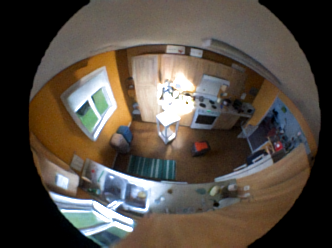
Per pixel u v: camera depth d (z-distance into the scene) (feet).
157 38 2.266
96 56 2.571
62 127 1.425
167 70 5.968
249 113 7.983
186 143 8.145
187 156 7.206
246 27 0.249
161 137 7.883
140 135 8.304
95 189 1.924
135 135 8.233
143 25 0.752
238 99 7.691
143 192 3.113
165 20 0.629
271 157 1.616
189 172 6.179
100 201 1.611
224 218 0.690
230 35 0.692
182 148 7.742
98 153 4.060
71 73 1.410
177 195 2.837
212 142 8.367
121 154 6.588
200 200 2.633
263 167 1.817
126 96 7.602
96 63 2.838
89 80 2.848
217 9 0.185
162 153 7.238
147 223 0.687
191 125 9.064
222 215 0.870
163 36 1.903
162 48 5.374
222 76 5.802
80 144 2.583
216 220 0.729
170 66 5.723
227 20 0.307
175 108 7.666
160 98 7.874
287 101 2.652
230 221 0.488
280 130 7.256
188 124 9.157
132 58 4.446
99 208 1.166
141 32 1.183
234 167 6.305
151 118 8.831
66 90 1.418
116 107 6.163
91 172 2.651
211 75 5.918
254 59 1.342
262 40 0.267
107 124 5.214
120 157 6.368
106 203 1.763
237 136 9.065
